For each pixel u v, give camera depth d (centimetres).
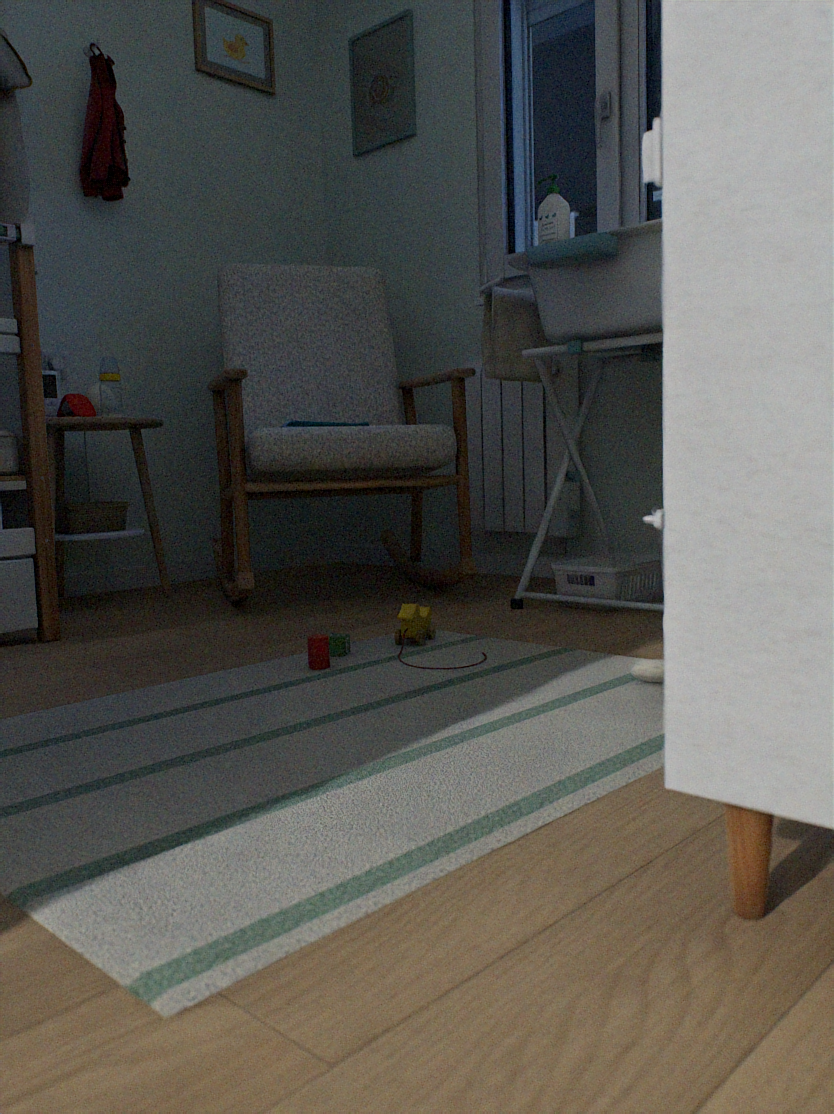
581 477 251.0
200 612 247.3
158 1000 67.2
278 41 332.5
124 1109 56.3
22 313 203.2
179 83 304.9
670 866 87.1
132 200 295.0
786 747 69.1
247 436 275.5
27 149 270.5
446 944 74.3
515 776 111.0
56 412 253.4
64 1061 61.1
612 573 226.4
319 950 74.0
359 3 328.4
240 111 322.4
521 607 236.5
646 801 103.5
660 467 264.9
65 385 282.2
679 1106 55.1
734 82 67.0
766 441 67.9
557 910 79.3
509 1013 64.8
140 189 296.8
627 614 224.0
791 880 83.5
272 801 105.4
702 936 74.3
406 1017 64.8
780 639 68.6
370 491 285.7
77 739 131.8
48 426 242.8
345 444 234.0
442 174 309.8
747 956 71.2
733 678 71.4
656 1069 58.5
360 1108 55.8
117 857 91.5
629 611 228.2
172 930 76.7
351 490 284.1
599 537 281.2
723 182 68.3
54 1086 58.6
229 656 189.1
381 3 321.3
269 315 287.0
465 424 248.7
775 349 66.8
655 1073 58.1
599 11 262.5
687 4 68.9
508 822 97.2
